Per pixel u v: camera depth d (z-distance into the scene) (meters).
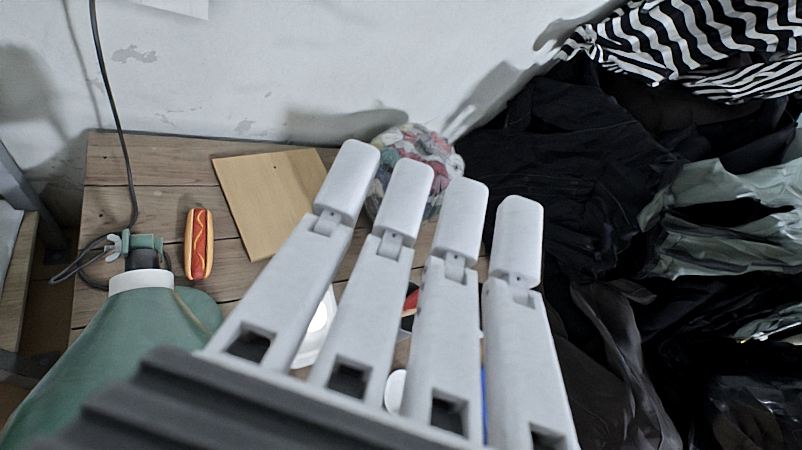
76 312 0.501
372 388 0.059
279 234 0.707
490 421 0.069
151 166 0.665
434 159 0.763
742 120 0.698
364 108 0.859
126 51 0.556
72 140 0.673
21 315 0.633
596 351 0.781
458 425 0.061
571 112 0.843
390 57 0.740
